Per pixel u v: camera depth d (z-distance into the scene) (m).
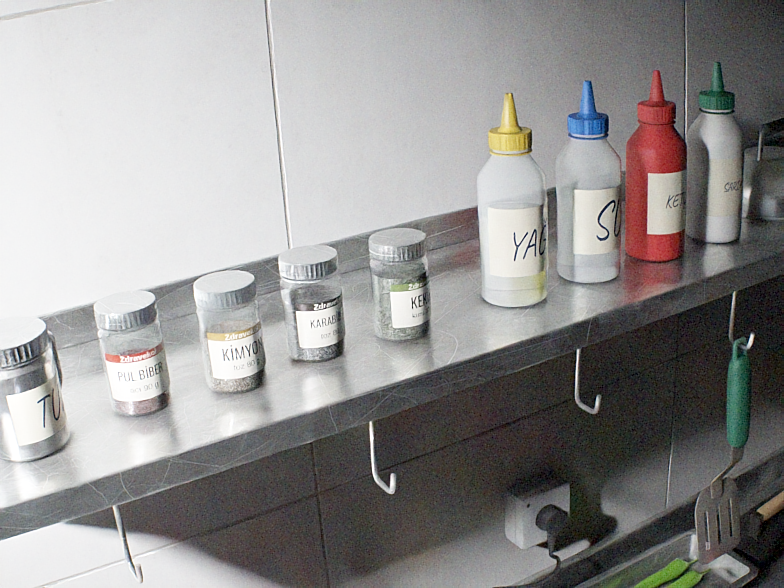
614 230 1.019
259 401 0.841
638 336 1.407
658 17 1.251
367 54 1.053
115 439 0.792
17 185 0.903
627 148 1.061
